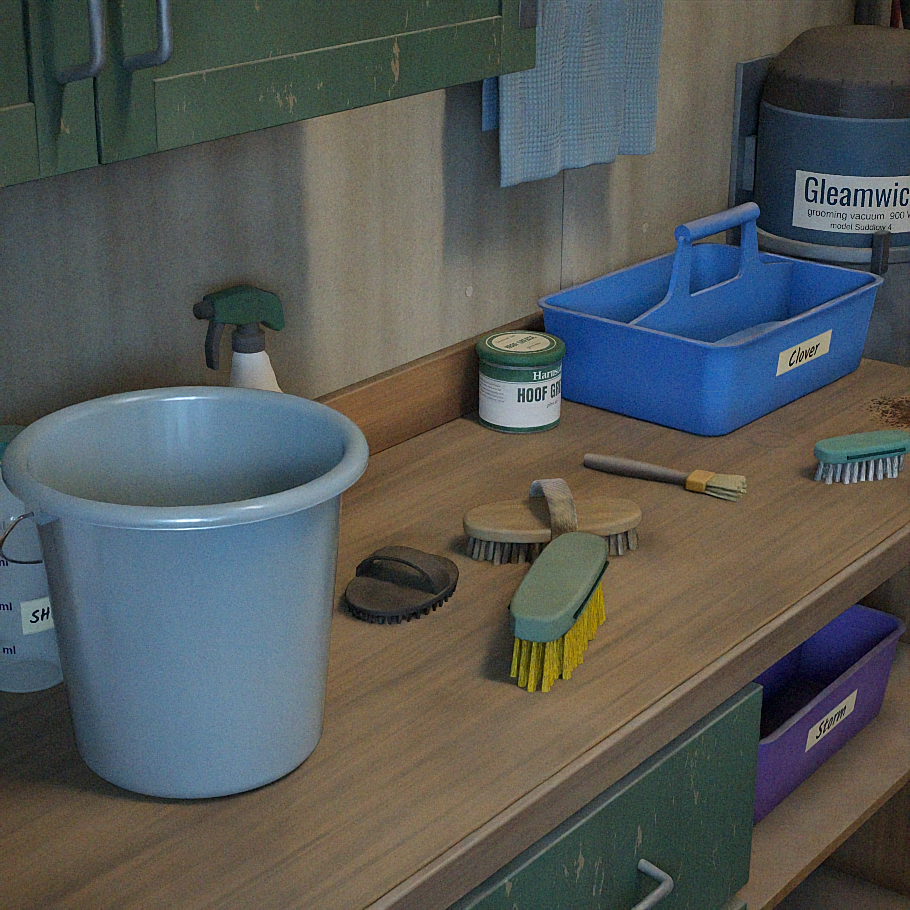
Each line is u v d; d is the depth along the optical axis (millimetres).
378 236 2178
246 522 1388
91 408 1588
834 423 2342
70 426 1571
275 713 1500
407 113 2169
